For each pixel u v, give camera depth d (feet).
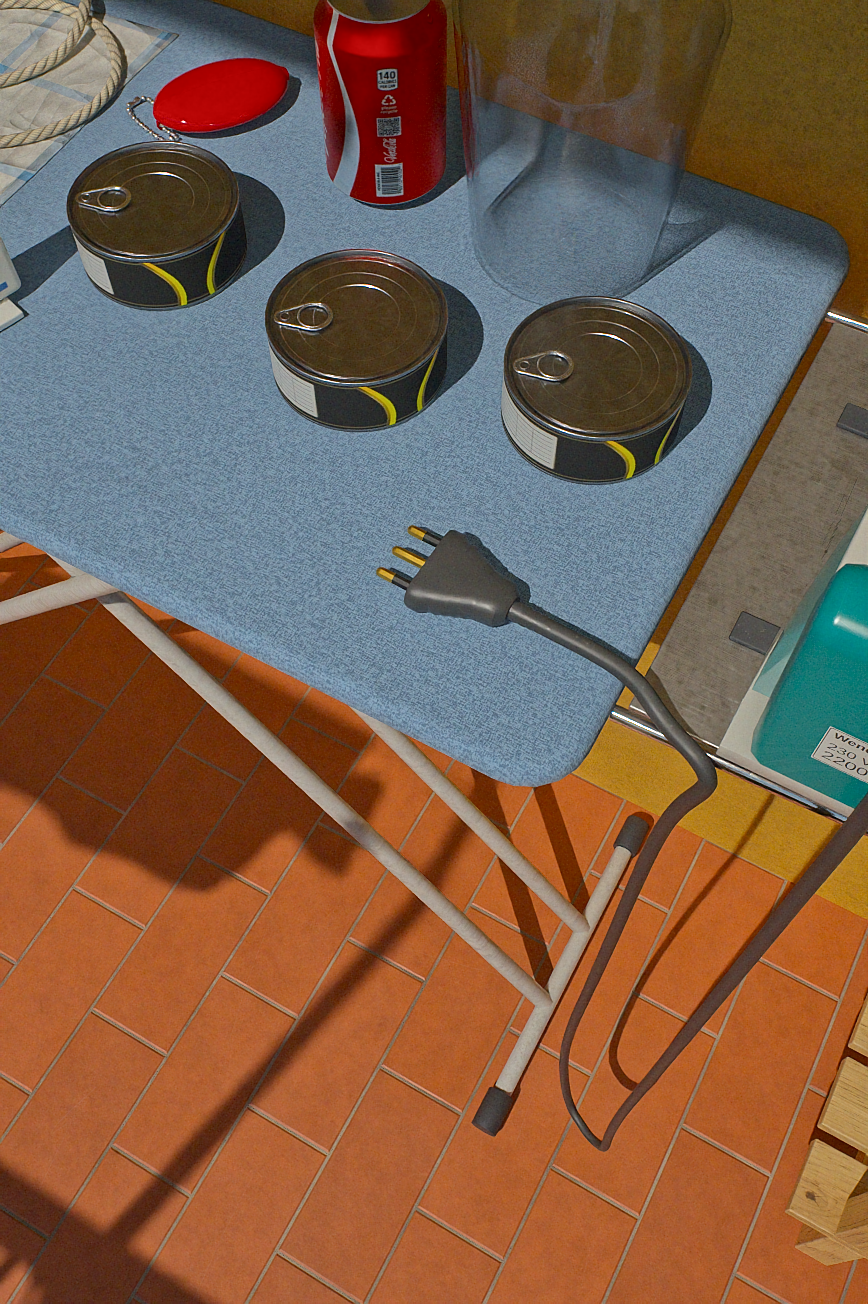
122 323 2.093
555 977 4.358
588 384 1.880
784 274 2.149
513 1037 4.329
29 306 2.112
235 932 4.511
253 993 4.403
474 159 2.295
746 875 4.621
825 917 4.543
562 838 4.691
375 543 1.872
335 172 2.190
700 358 2.054
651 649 3.827
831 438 2.021
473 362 2.050
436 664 1.769
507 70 2.424
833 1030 4.343
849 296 2.437
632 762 4.495
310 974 4.436
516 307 2.111
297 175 2.274
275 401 2.009
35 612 3.374
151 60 2.437
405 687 1.751
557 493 1.918
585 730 1.722
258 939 4.498
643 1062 4.289
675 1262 3.983
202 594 1.827
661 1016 4.366
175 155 2.131
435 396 2.006
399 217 2.219
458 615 1.785
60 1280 3.955
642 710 1.777
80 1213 4.051
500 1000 4.392
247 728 3.555
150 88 2.395
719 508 1.931
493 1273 3.967
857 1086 3.812
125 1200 4.070
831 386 2.076
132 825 4.714
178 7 2.521
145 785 4.795
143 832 4.700
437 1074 4.268
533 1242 4.011
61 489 1.922
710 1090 4.244
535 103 2.452
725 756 1.685
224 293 2.127
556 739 1.711
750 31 2.115
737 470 1.959
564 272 2.152
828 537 1.925
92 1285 3.948
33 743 4.882
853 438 2.021
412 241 2.189
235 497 1.914
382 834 4.698
